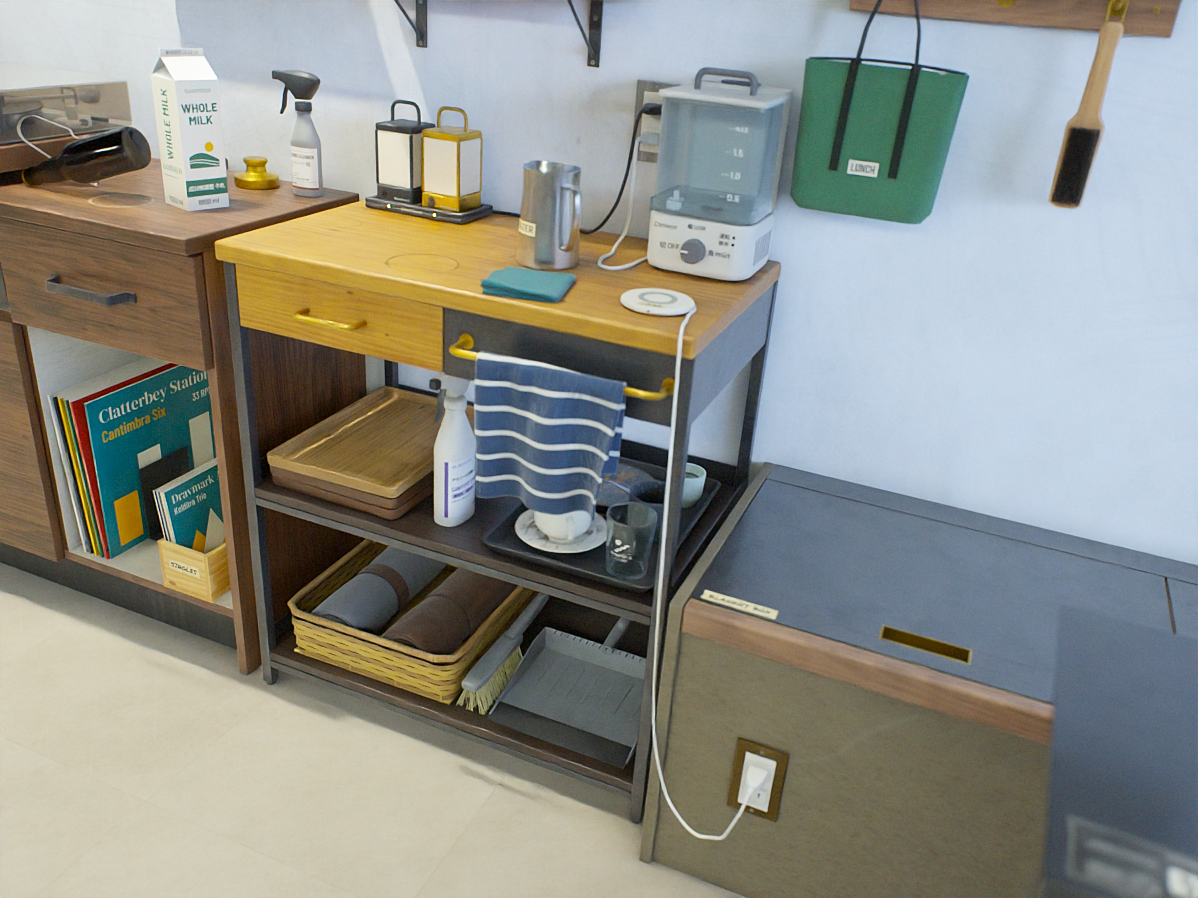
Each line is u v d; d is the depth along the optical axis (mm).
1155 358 1397
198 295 1482
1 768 1567
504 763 1653
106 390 1798
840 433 1623
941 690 1184
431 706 1655
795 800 1342
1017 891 1257
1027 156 1366
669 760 1405
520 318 1279
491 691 1674
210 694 1754
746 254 1398
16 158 1645
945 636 1268
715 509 1653
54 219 1518
